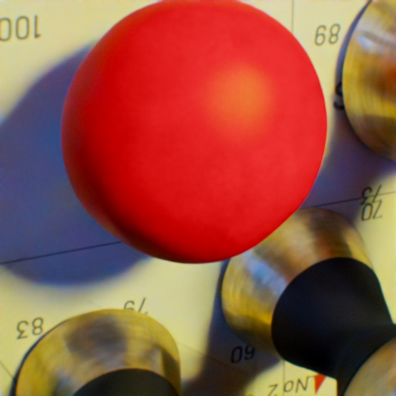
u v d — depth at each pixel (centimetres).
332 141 23.2
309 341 21.1
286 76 16.5
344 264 21.9
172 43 16.0
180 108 15.8
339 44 22.2
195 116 15.8
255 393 25.8
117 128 16.0
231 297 23.2
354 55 21.9
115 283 22.5
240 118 16.0
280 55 16.6
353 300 21.0
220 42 16.1
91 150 16.5
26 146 20.2
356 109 22.4
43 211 21.0
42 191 20.8
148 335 22.3
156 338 22.5
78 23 19.5
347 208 24.3
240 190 16.4
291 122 16.6
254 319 22.6
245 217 16.9
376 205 24.6
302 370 26.1
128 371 21.0
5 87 19.5
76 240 21.6
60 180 20.8
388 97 21.4
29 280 21.6
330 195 23.9
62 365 21.3
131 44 16.3
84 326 21.9
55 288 21.9
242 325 23.3
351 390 17.9
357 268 22.0
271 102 16.3
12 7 18.8
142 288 22.9
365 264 22.4
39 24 19.2
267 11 21.1
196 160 16.0
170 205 16.4
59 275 21.8
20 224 20.9
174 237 17.0
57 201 21.0
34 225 21.0
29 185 20.6
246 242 17.6
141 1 19.8
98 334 21.7
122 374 20.9
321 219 23.2
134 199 16.4
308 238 22.5
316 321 21.0
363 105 22.1
